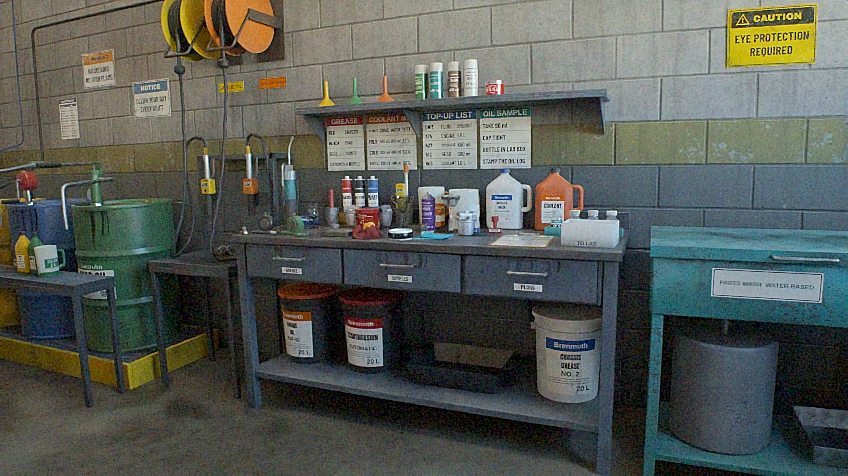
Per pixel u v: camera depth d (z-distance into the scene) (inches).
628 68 98.81
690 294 74.50
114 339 115.22
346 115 122.38
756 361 76.29
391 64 116.56
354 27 118.68
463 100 101.83
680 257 73.88
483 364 108.86
